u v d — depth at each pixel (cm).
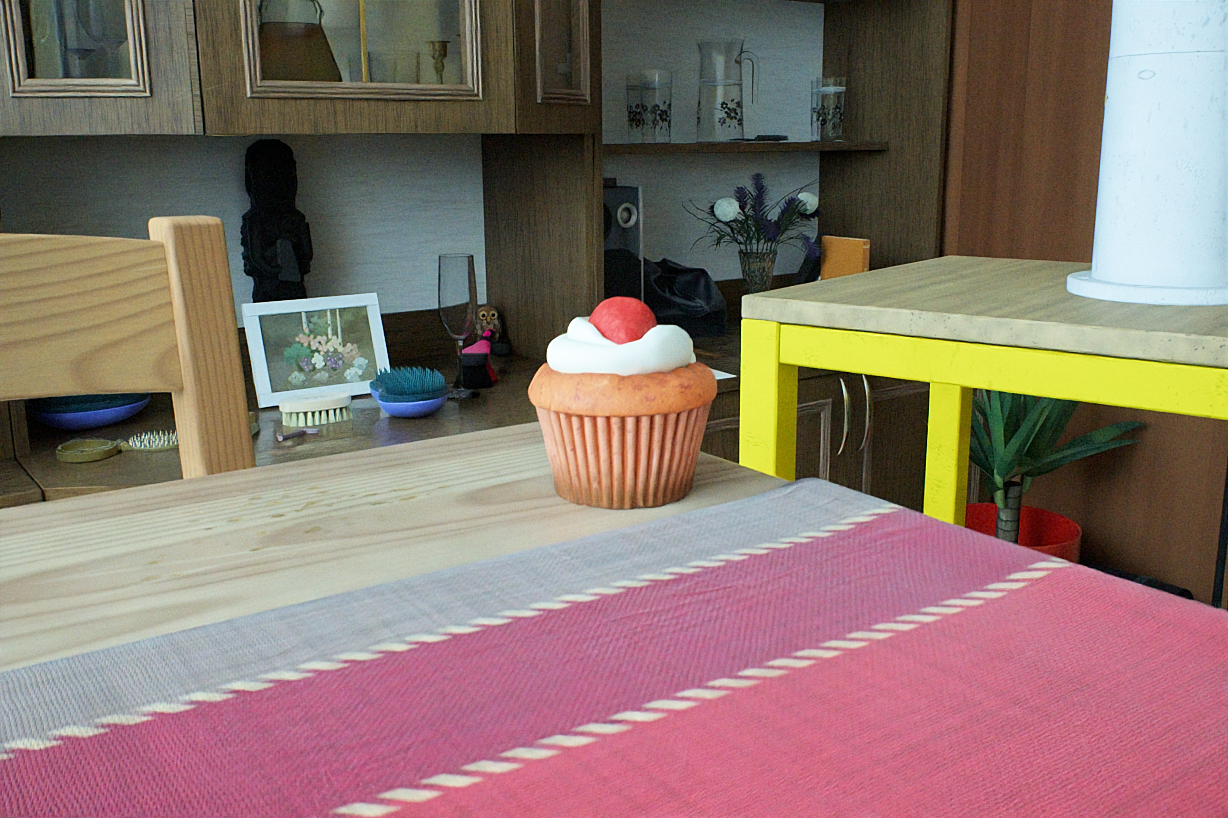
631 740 27.3
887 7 244.1
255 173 181.7
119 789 25.4
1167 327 65.3
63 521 43.9
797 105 258.6
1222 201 73.7
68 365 58.9
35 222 173.4
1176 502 212.1
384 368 172.4
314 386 176.6
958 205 241.8
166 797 25.0
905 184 246.6
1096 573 36.7
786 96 256.2
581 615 34.4
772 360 79.7
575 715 28.5
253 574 38.3
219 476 49.7
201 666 31.1
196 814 24.4
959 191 241.1
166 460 144.4
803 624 33.7
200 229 61.7
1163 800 24.6
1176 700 28.9
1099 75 212.9
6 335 57.2
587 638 32.9
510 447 54.0
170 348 61.6
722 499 45.9
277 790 25.3
